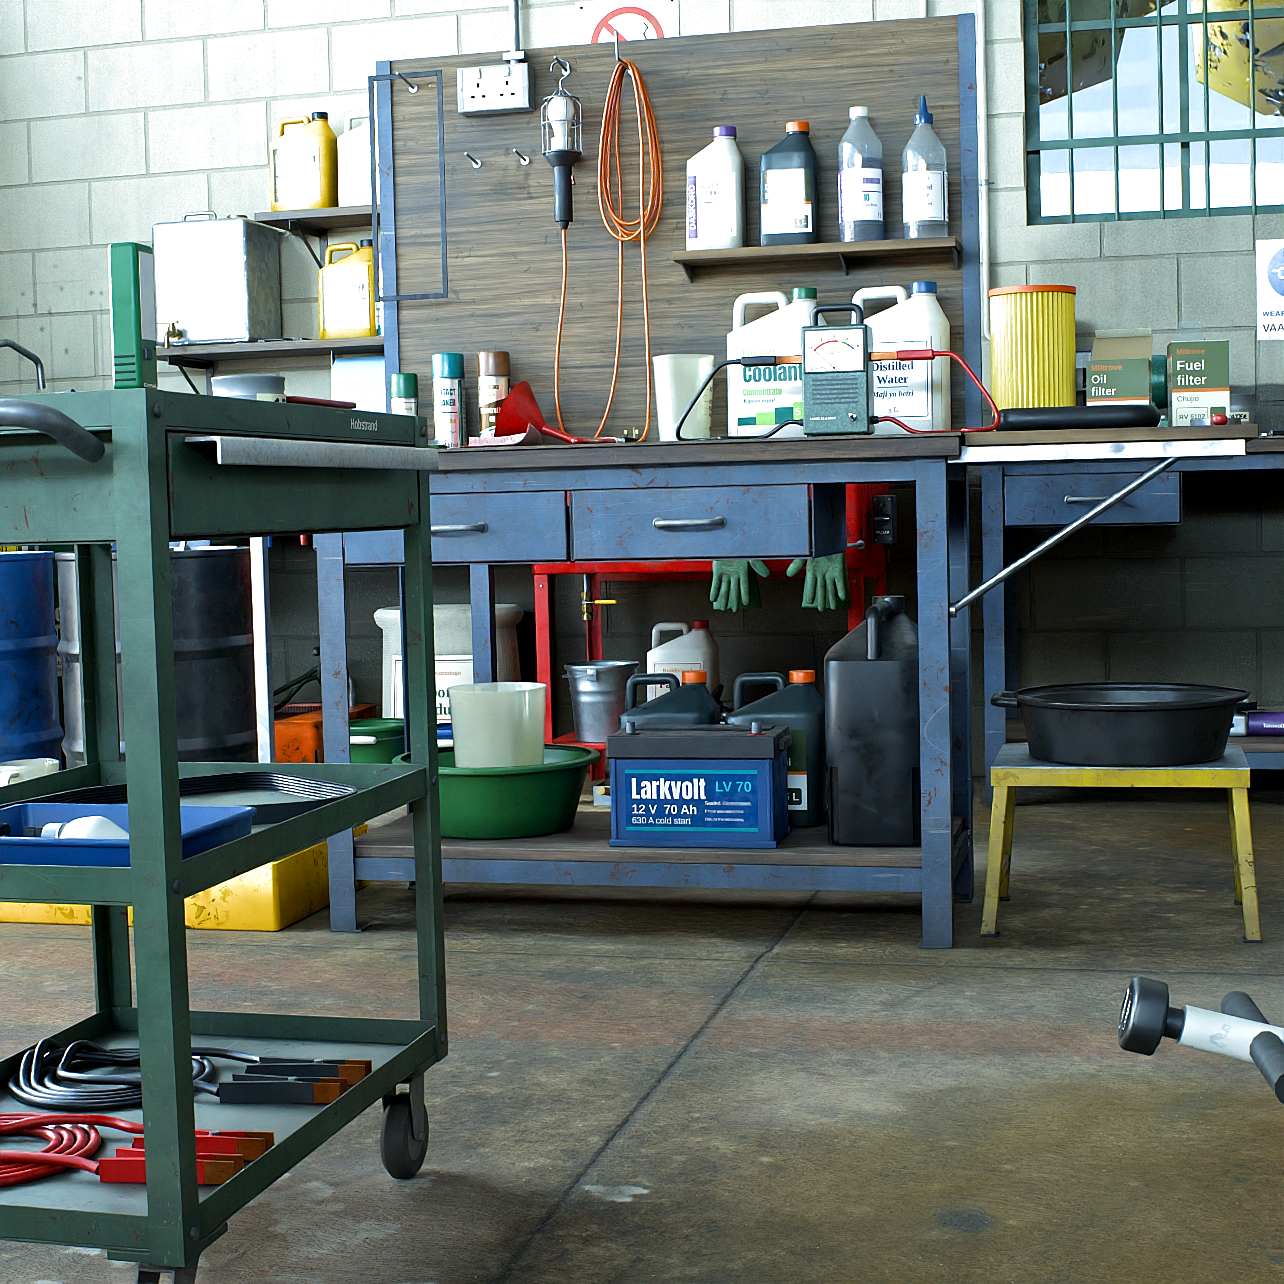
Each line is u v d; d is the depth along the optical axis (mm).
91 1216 1727
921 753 3436
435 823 2327
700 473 3498
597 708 5193
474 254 4030
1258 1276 1965
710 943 3546
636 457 3492
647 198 3938
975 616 5549
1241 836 3432
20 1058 2254
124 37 6030
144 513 1661
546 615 5165
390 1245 2118
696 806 3591
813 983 3232
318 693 6033
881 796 3544
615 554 3538
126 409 1658
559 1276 2022
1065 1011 3011
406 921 3799
